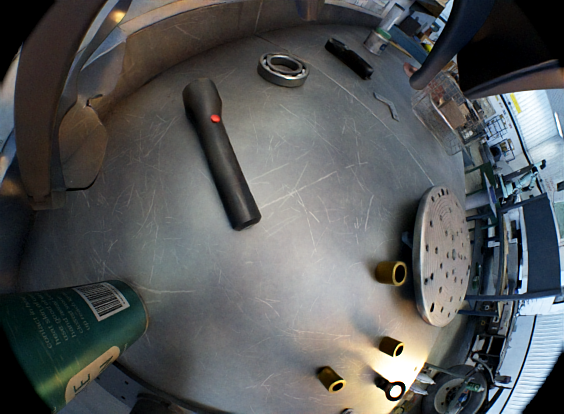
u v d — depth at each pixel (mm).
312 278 173
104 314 61
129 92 152
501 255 701
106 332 53
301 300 164
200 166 168
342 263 186
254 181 180
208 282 145
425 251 177
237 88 204
